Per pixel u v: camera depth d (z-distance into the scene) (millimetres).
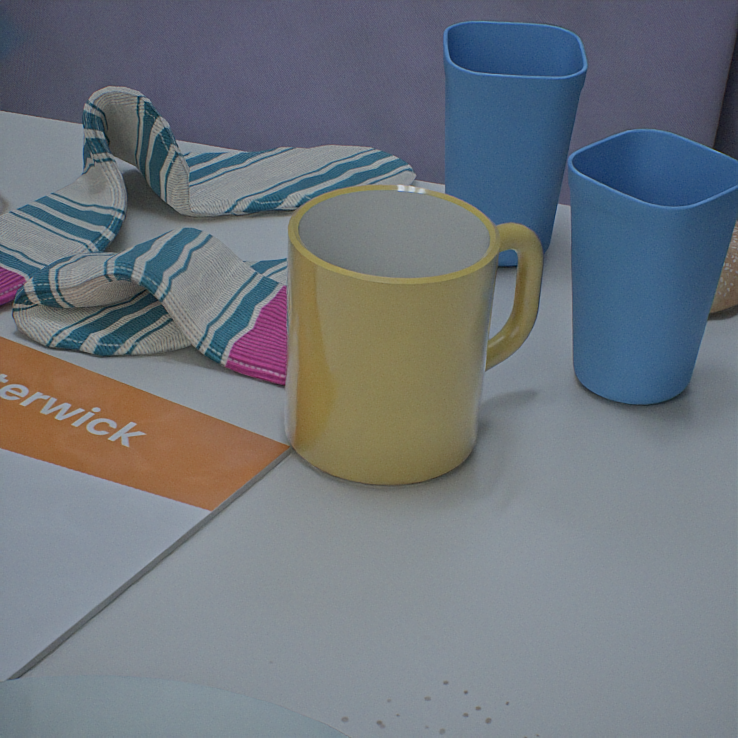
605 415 908
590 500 853
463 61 1013
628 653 771
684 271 874
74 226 1007
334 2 1370
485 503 847
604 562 817
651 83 1328
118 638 761
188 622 771
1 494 825
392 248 881
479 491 854
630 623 786
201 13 1389
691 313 893
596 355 906
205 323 923
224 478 844
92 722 642
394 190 869
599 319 896
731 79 1364
